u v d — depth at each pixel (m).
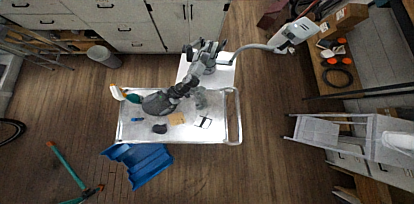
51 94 1.495
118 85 1.520
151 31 1.137
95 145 1.362
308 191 1.257
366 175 1.005
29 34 1.364
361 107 1.313
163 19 0.991
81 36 1.293
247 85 1.517
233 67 0.835
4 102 1.441
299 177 1.286
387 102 1.137
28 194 1.255
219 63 0.746
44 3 0.858
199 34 1.176
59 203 1.153
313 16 1.086
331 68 1.298
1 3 0.858
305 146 1.355
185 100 0.672
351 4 1.156
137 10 0.908
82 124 1.413
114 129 1.400
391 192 1.098
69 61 1.596
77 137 1.381
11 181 1.282
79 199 1.059
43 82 1.530
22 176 1.292
